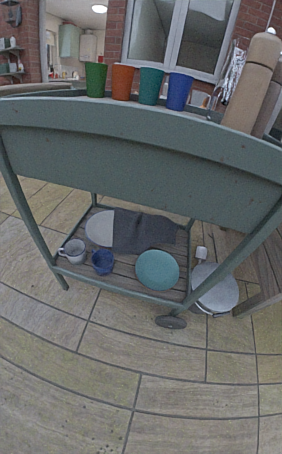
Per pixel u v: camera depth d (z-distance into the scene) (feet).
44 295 2.351
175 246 2.549
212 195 0.795
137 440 1.186
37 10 3.456
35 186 4.384
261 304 1.981
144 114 0.569
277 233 1.796
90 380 1.648
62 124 0.653
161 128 0.593
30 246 2.952
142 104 1.421
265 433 1.156
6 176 0.968
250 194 0.735
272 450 0.943
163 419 1.398
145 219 2.504
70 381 1.587
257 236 0.850
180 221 4.206
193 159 0.695
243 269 3.343
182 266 2.320
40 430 1.072
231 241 3.951
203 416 1.428
